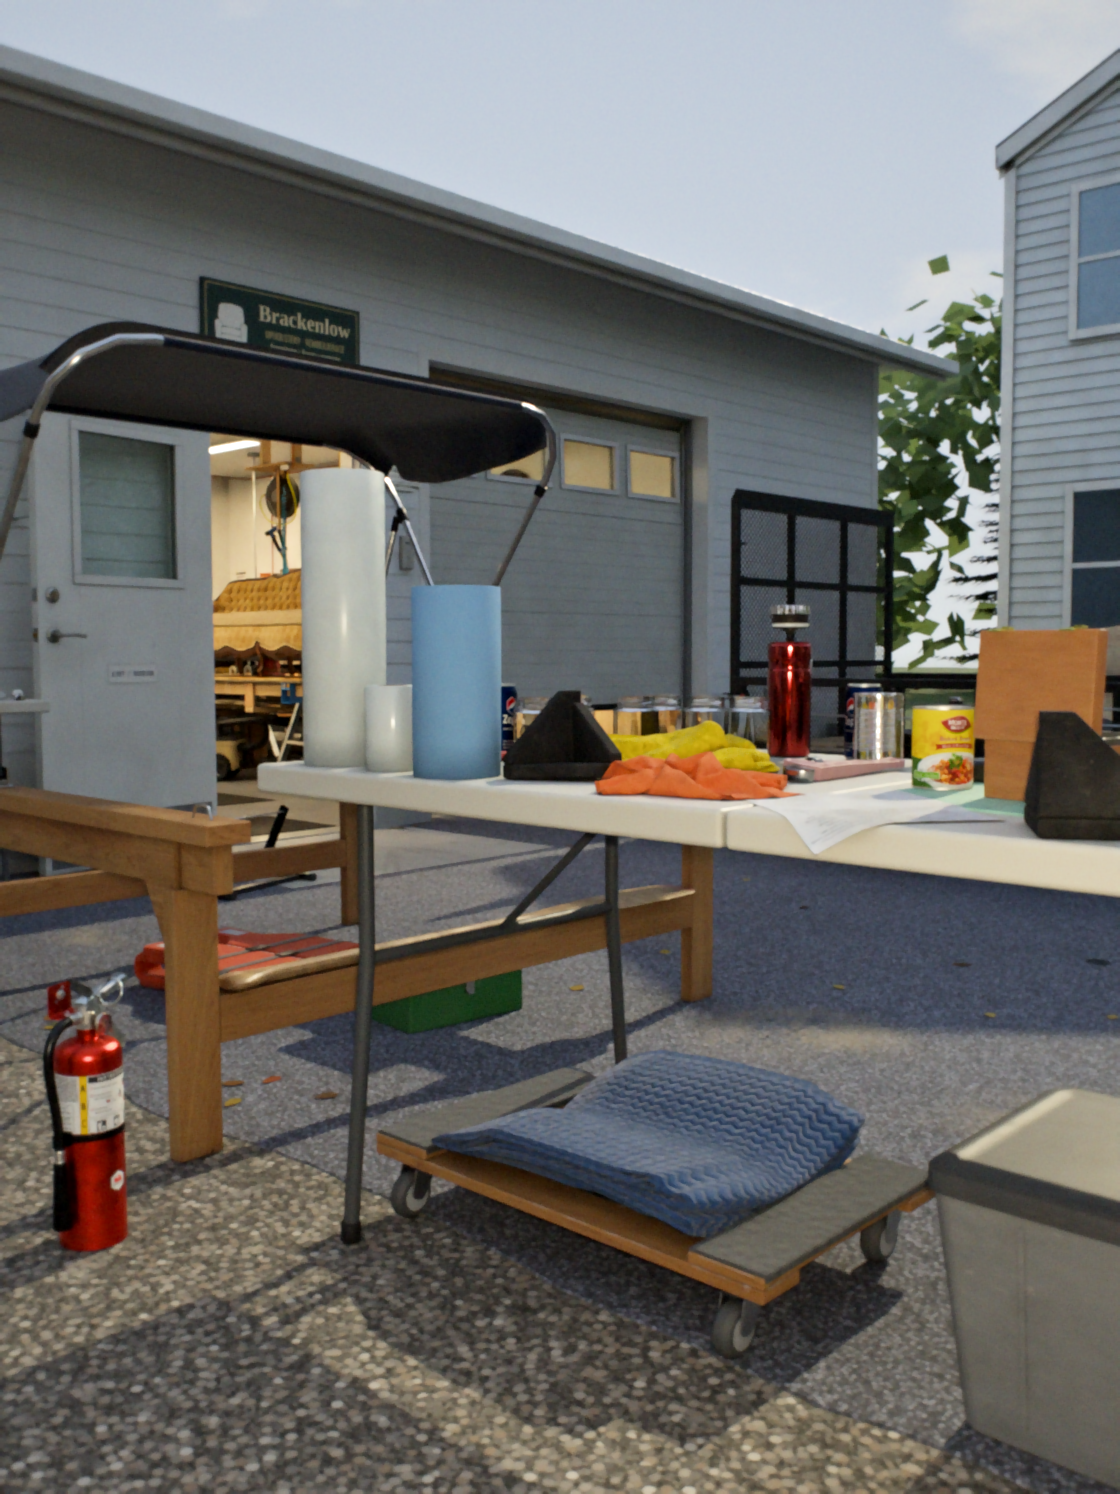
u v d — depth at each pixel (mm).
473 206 6481
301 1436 1557
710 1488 1458
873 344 9264
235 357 2895
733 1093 2112
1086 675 1435
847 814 1432
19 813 2806
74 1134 2025
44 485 5282
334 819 7263
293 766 2045
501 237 6778
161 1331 1799
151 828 2390
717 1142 2004
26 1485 1460
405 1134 2160
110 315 5690
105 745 5577
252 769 10324
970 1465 1496
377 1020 3300
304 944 3655
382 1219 2159
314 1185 2297
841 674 7044
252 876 4174
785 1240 1767
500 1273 1971
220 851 2311
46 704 4837
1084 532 10830
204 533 5984
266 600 10281
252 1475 1481
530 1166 1982
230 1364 1715
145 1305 1871
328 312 6494
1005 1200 1471
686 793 1594
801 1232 1791
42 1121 2606
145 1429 1569
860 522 7115
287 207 6322
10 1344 1762
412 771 1957
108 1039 2067
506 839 6488
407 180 6173
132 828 2436
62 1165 2007
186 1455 1518
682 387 8572
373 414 3704
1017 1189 1473
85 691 5483
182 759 5927
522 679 7900
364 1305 1873
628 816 1577
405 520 4211
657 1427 1575
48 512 5302
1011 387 11185
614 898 2485
